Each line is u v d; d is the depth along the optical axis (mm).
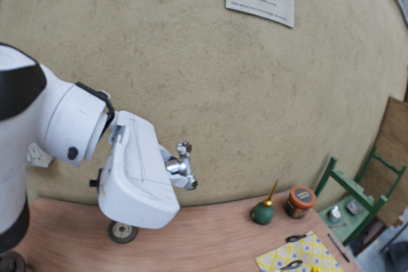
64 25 217
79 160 124
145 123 265
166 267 296
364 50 410
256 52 352
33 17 164
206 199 524
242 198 564
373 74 481
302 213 430
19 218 52
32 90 60
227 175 495
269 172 536
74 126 113
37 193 371
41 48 216
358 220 609
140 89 336
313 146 542
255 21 317
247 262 319
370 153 741
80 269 213
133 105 347
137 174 145
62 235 280
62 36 227
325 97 457
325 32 354
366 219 324
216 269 302
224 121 413
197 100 376
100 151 373
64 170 367
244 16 308
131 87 329
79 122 117
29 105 57
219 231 422
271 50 356
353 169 791
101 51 276
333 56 396
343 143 605
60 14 199
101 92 196
